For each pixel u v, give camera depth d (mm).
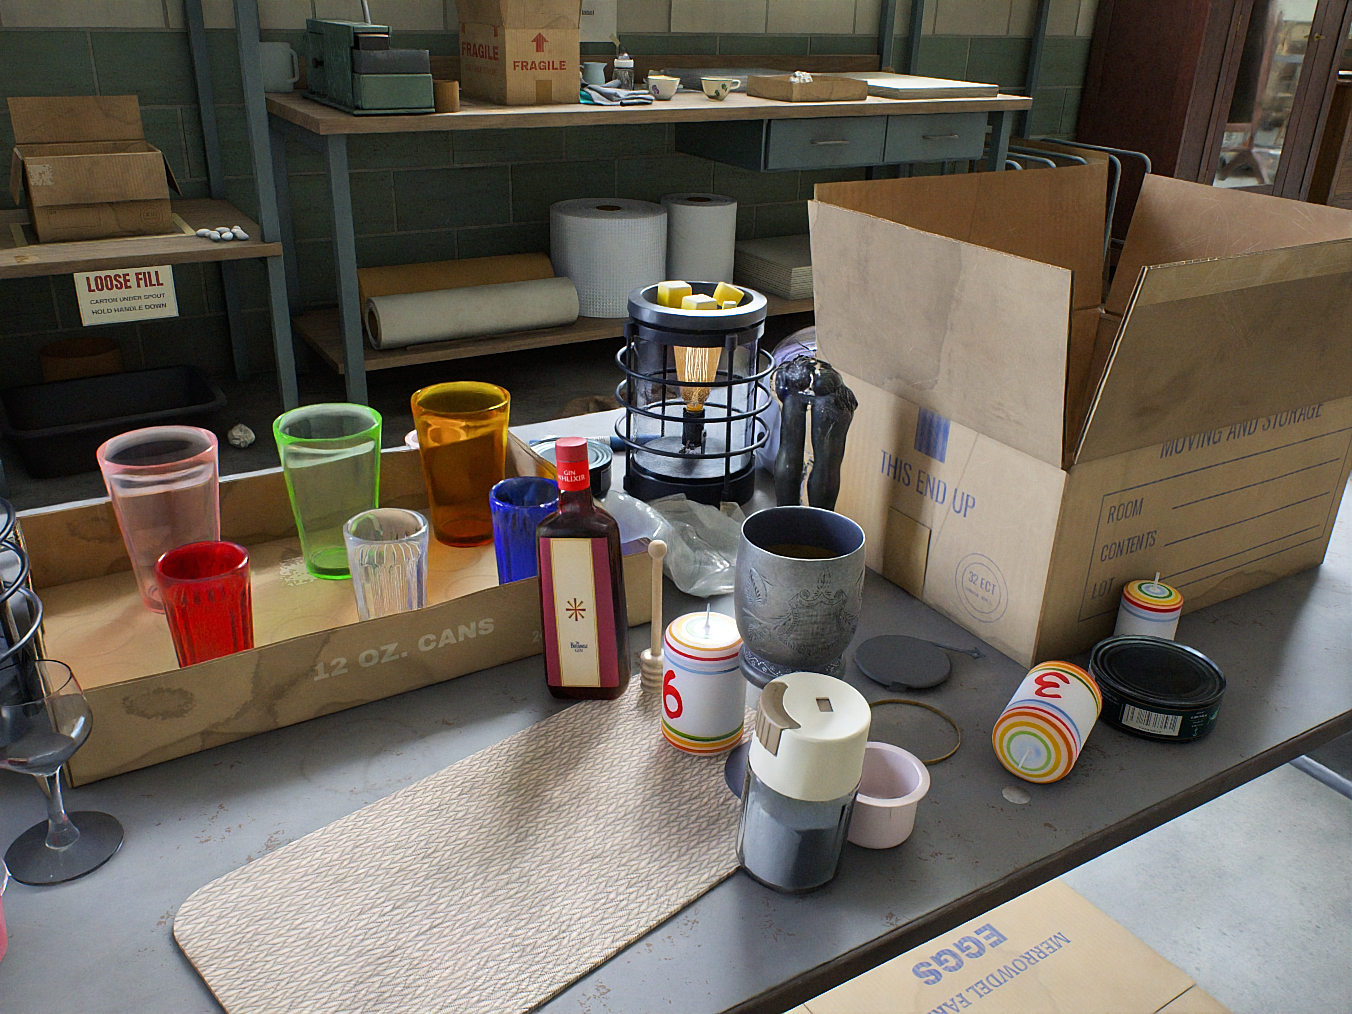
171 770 687
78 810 652
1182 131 4664
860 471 937
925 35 4525
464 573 916
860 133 3584
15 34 3007
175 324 3478
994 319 759
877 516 929
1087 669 821
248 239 2867
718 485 1030
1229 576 907
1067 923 1550
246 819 649
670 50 3984
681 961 565
